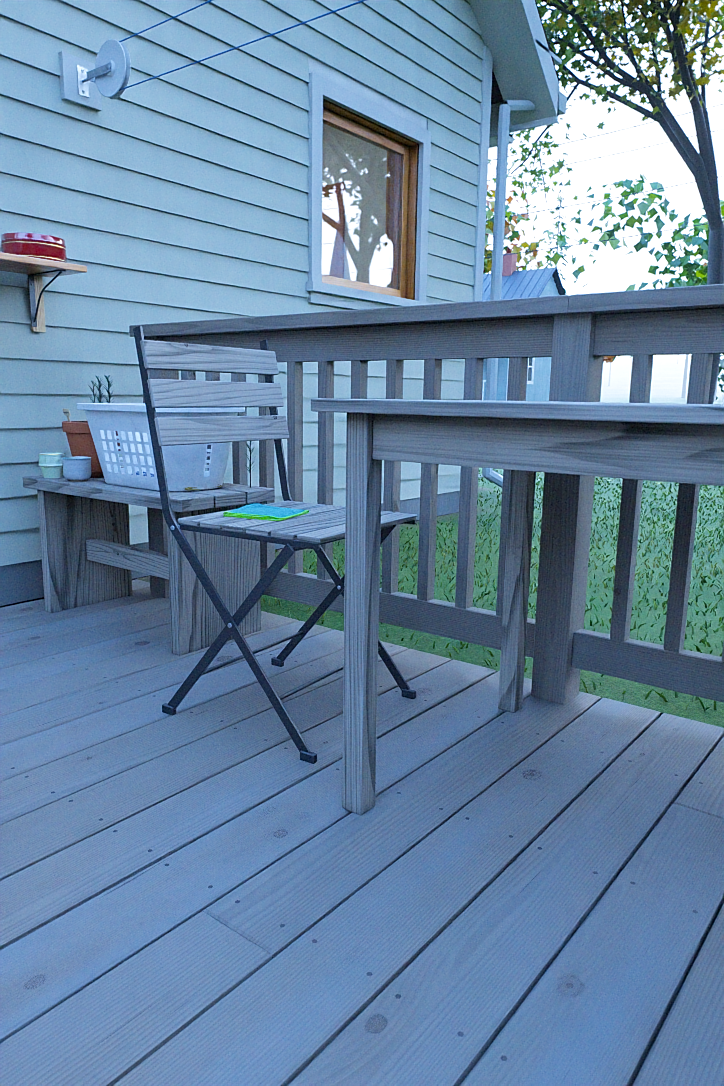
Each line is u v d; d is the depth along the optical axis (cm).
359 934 106.0
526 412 101.6
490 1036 89.9
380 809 138.1
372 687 133.3
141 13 277.1
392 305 412.5
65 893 113.6
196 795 141.8
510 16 433.4
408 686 189.2
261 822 133.3
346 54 362.8
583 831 132.1
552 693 187.9
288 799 141.0
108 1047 87.1
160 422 163.1
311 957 101.5
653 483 681.3
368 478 124.6
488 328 187.4
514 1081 83.6
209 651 167.2
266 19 322.0
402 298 413.9
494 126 498.3
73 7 257.7
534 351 181.0
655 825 136.9
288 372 229.4
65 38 255.9
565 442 104.2
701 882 118.6
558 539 181.3
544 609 186.1
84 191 268.0
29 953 101.5
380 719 176.4
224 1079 83.3
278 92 332.0
